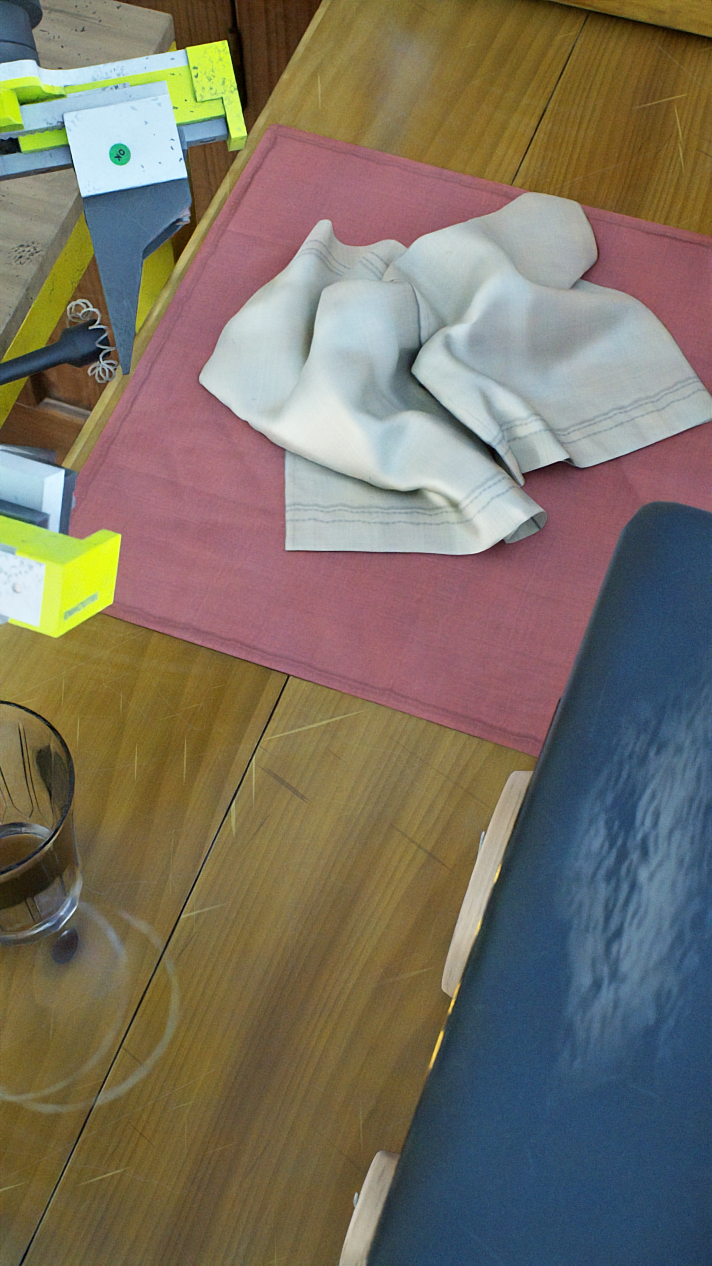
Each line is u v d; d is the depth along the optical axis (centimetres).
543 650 71.1
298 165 86.3
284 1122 61.0
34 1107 61.4
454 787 67.9
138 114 55.9
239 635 71.6
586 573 73.1
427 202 84.9
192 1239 59.0
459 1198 35.5
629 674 42.0
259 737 69.1
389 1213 36.0
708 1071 36.8
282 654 71.1
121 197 56.3
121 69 56.8
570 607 72.2
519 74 89.7
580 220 82.1
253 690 70.3
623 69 89.7
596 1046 37.1
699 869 39.3
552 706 69.7
